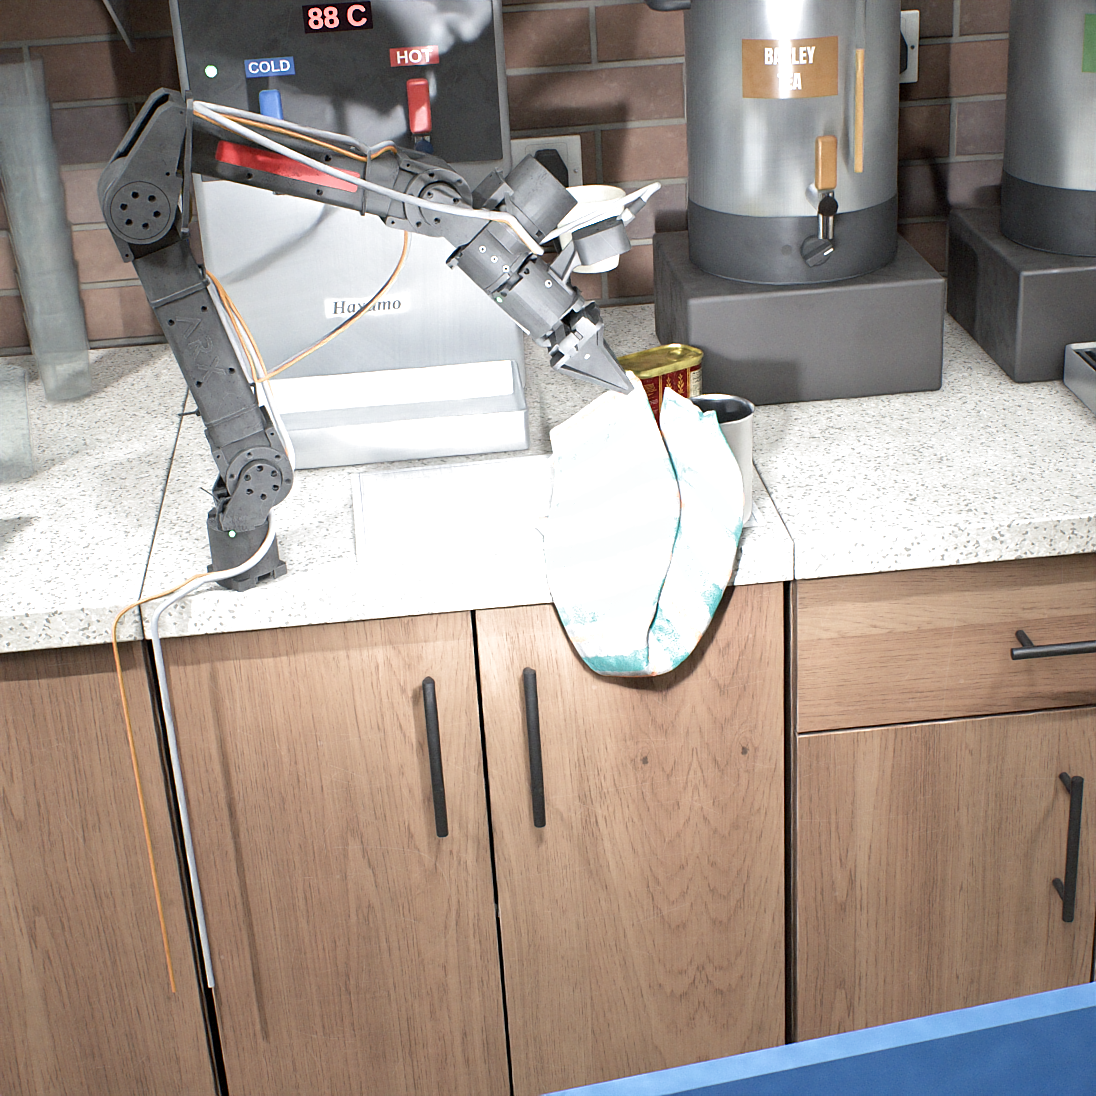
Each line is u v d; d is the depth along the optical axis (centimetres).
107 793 180.2
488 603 173.6
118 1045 192.3
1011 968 199.4
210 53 194.1
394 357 209.9
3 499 193.7
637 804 186.5
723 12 193.4
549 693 180.4
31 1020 190.0
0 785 178.7
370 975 191.8
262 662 176.0
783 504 181.9
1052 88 200.8
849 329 203.1
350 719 179.4
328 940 189.6
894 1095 82.4
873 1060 81.3
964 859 193.0
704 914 192.7
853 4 191.1
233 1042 193.6
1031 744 188.1
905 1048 81.4
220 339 162.0
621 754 183.9
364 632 175.8
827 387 205.6
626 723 182.6
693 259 210.1
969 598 180.5
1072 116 200.4
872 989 198.8
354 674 177.5
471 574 172.2
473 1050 197.0
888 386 206.3
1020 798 190.6
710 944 194.3
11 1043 191.0
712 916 192.9
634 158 235.8
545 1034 197.0
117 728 177.4
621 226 166.0
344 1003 192.9
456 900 189.1
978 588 180.2
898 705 184.7
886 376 205.8
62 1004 189.6
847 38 192.3
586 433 176.6
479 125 199.8
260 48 194.4
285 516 185.7
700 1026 198.6
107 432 209.7
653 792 186.1
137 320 238.1
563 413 207.4
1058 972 200.3
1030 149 205.7
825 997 198.6
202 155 155.5
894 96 200.2
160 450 203.8
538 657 178.6
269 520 170.3
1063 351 206.6
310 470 196.3
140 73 225.8
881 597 179.6
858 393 206.3
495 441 196.9
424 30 195.3
